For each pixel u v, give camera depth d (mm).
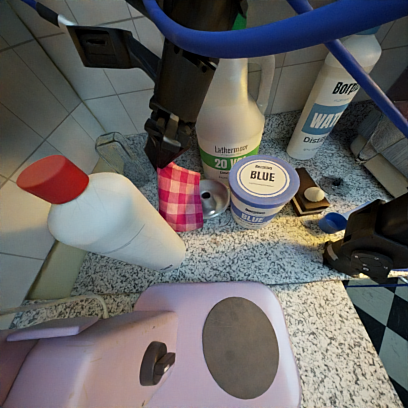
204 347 212
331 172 389
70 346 104
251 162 270
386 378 195
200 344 216
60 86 320
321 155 426
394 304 907
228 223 344
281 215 339
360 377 198
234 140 270
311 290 256
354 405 186
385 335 840
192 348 215
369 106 415
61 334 100
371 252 173
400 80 374
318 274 268
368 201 302
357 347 213
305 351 217
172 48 129
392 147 316
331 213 301
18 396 92
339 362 207
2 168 219
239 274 283
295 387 184
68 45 292
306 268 275
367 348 211
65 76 339
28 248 239
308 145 381
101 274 315
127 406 122
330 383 198
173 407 187
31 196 250
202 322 230
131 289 291
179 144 136
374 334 847
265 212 245
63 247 300
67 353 101
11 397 93
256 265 288
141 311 228
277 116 426
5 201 218
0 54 230
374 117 345
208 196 367
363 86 99
